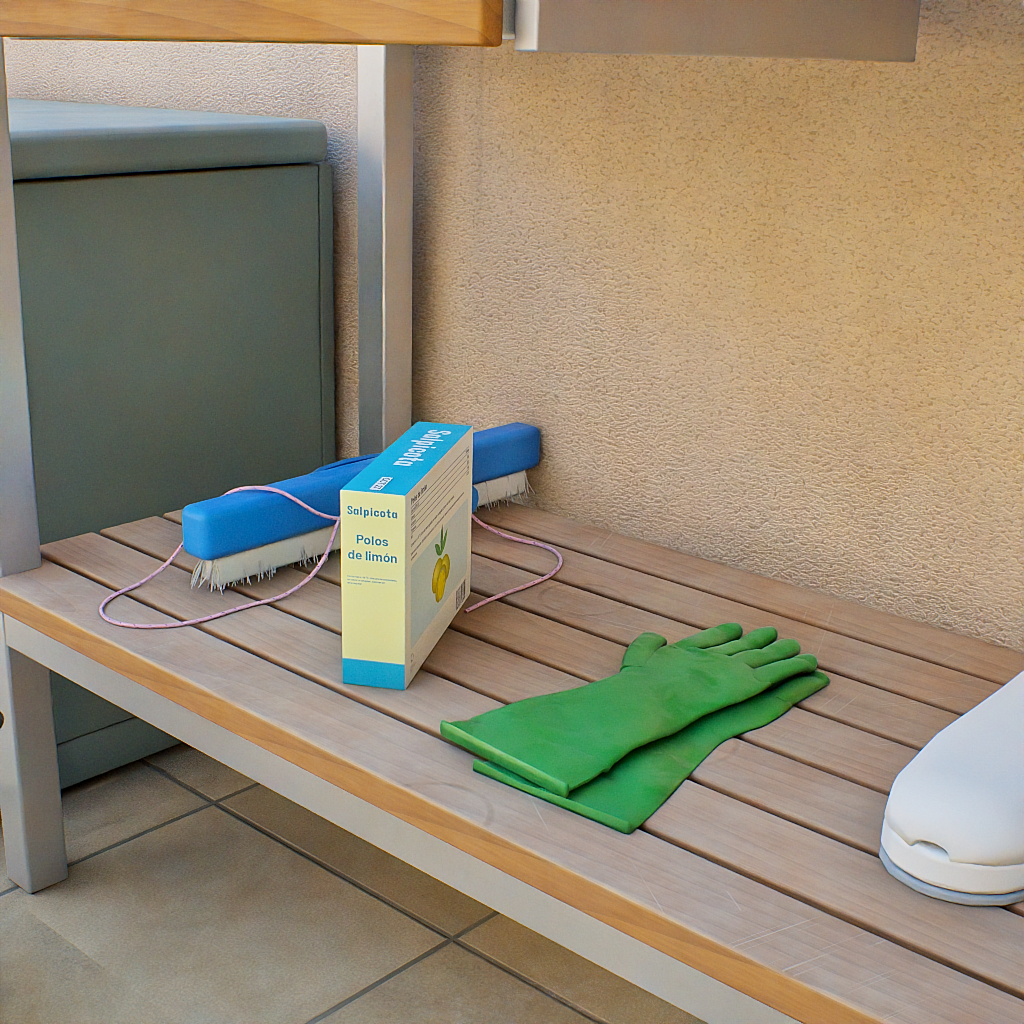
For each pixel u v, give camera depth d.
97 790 1.452
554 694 0.961
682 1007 0.762
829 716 0.977
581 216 1.319
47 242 1.283
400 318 1.449
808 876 0.781
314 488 1.200
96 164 1.285
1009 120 1.037
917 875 0.766
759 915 0.745
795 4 0.892
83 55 1.788
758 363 1.226
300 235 1.496
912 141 1.090
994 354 1.084
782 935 0.728
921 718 0.972
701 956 0.732
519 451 1.384
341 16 0.785
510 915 0.839
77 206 1.297
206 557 1.133
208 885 1.295
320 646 1.062
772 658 1.031
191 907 1.261
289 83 1.544
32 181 1.261
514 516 1.365
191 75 1.653
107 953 1.193
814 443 1.206
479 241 1.410
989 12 1.029
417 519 0.985
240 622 1.101
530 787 0.859
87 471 1.369
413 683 1.005
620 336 1.319
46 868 1.276
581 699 0.954
